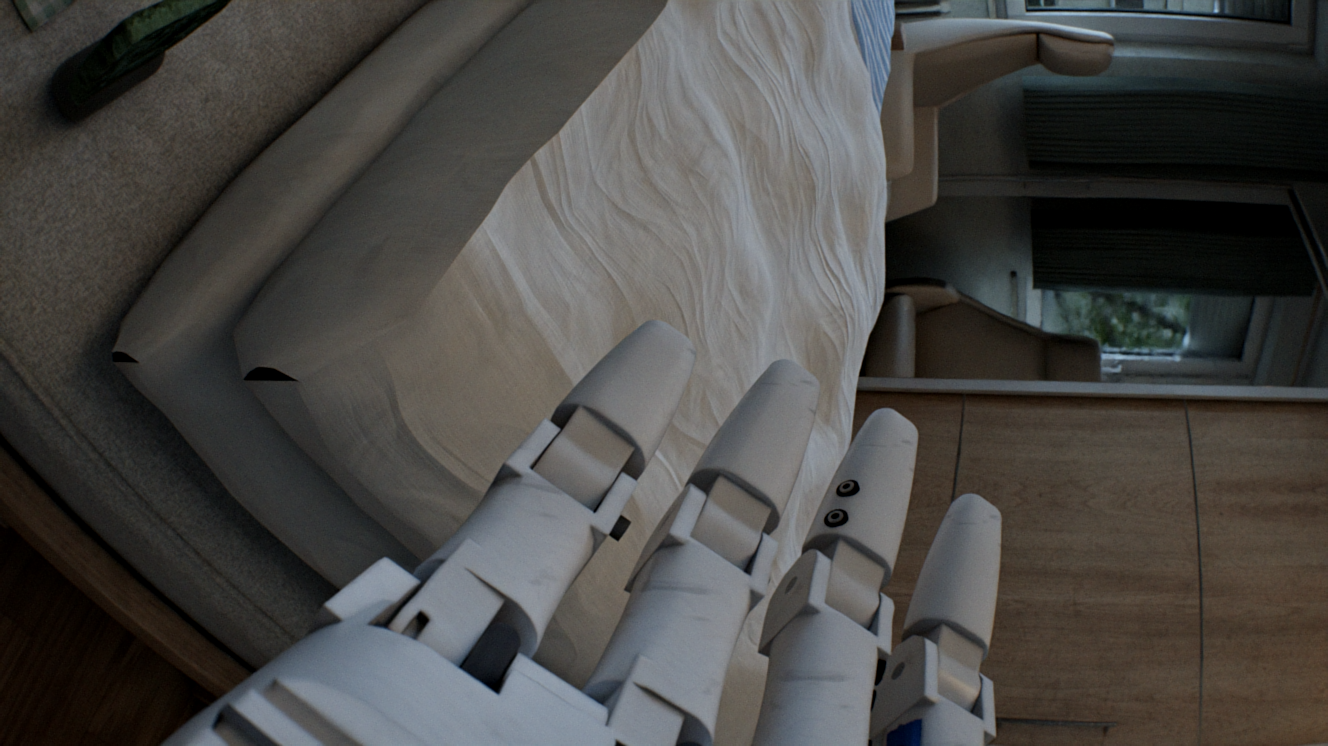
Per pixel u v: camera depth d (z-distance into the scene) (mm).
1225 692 1390
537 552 79
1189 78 2194
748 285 426
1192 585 1610
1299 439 1733
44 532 365
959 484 2070
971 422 2199
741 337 417
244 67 363
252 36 364
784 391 123
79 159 279
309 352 216
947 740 89
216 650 485
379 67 382
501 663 62
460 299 233
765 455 112
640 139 336
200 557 363
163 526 342
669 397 110
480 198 250
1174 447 1893
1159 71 2335
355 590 58
